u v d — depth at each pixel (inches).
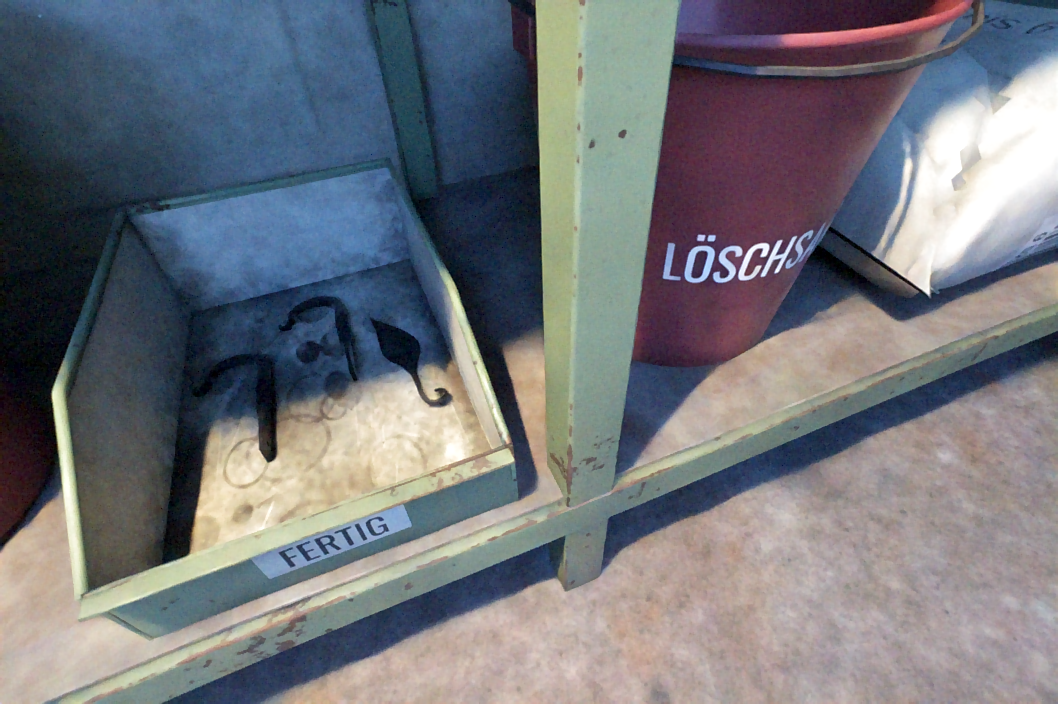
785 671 16.99
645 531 20.67
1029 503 21.10
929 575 19.10
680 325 16.44
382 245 22.27
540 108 8.25
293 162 26.83
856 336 19.03
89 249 25.81
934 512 20.89
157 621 11.79
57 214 24.41
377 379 17.89
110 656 11.98
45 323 20.83
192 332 19.94
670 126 11.51
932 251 16.92
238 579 11.96
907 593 18.66
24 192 23.46
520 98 29.30
